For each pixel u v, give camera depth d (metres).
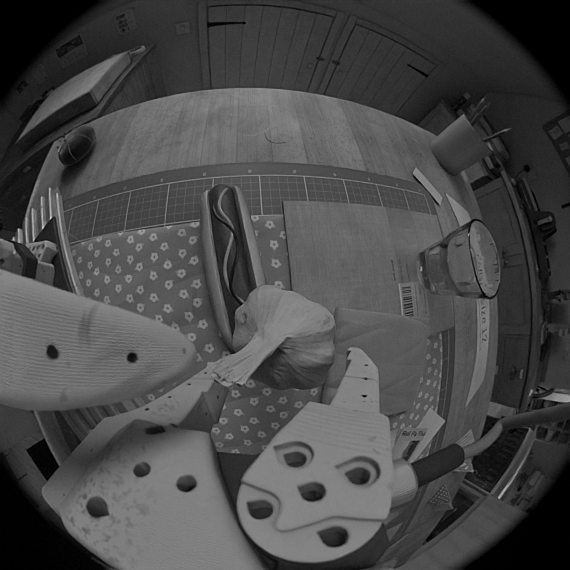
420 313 0.208
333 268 0.193
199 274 0.173
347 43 0.602
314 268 0.189
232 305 0.147
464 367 0.228
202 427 0.052
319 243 0.193
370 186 0.221
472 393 0.228
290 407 0.173
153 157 0.179
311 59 0.763
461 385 0.224
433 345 0.213
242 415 0.164
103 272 0.153
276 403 0.171
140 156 0.176
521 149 0.542
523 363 0.540
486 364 0.244
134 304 0.158
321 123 0.227
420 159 0.260
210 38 0.514
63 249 0.132
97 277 0.151
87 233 0.152
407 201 0.231
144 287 0.162
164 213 0.173
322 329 0.087
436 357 0.212
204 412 0.057
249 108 0.210
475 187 0.909
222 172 0.189
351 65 0.786
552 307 0.526
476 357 0.235
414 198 0.235
